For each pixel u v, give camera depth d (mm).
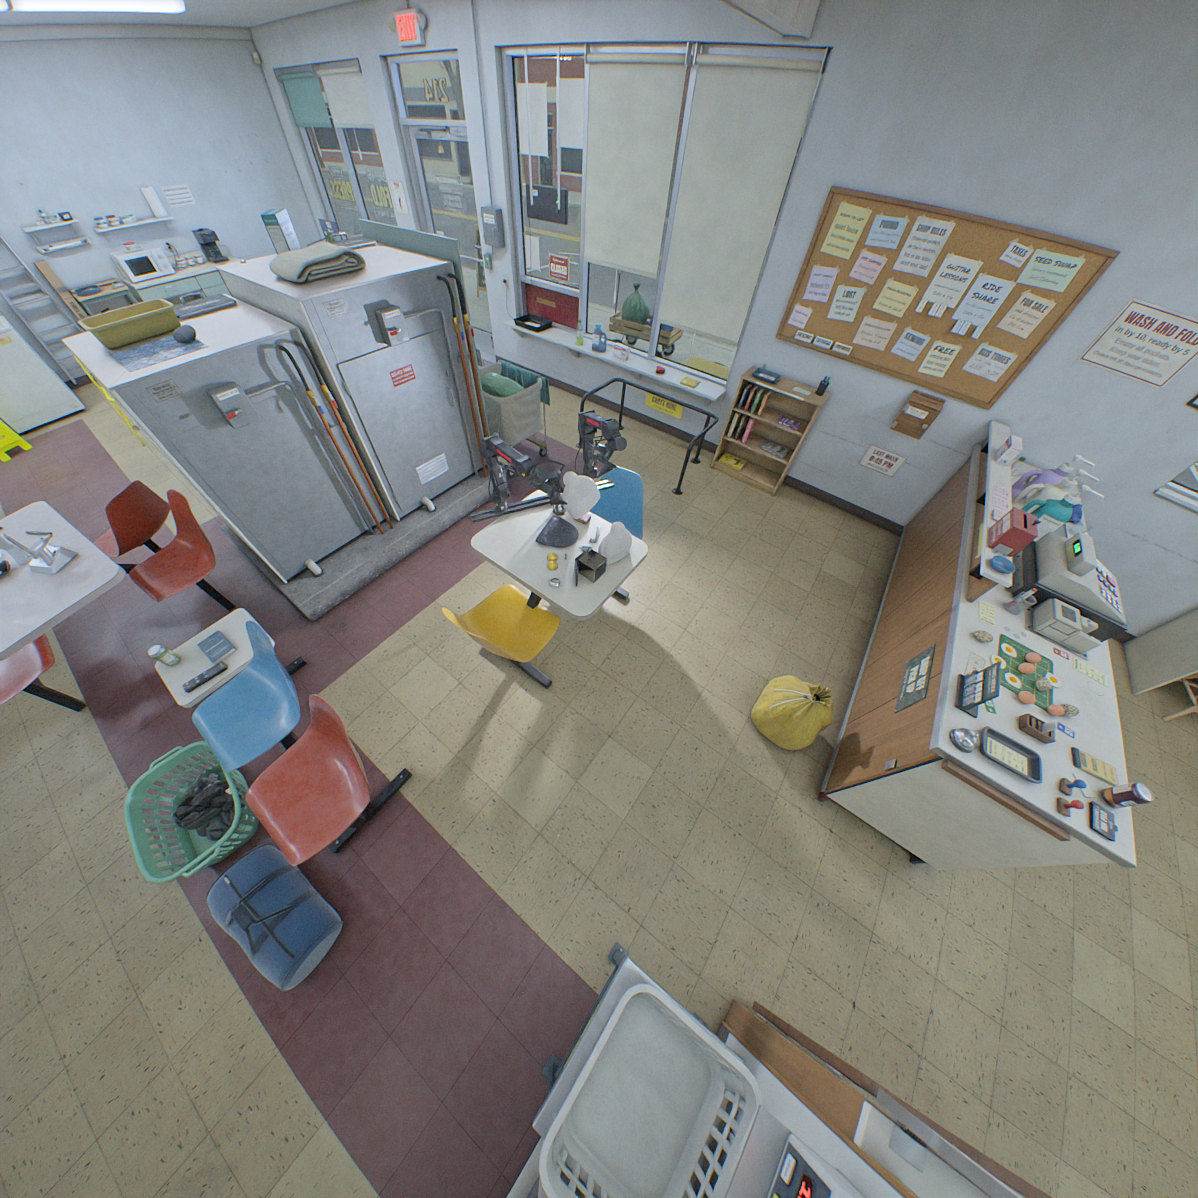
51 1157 1092
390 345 2068
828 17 1793
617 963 1452
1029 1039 1434
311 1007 1425
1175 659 2306
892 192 2096
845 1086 859
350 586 2587
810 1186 629
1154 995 1505
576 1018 1460
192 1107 1223
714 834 1883
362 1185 1155
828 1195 592
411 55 3160
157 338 1685
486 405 3027
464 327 2349
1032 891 1764
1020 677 1458
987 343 2248
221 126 4082
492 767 2021
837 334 2695
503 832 1844
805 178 2279
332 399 1986
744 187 2517
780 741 2054
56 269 3692
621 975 1274
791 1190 654
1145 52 1311
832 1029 1462
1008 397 2349
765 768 2086
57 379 3657
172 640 2351
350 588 2596
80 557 1803
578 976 1539
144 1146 1146
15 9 2066
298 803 1483
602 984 1528
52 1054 1251
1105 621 1532
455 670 2343
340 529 2548
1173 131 1395
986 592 1732
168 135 3807
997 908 1721
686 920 1671
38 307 3725
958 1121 1293
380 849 1770
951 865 1647
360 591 2661
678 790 2000
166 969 1447
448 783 1962
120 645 2307
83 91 3190
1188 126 1361
